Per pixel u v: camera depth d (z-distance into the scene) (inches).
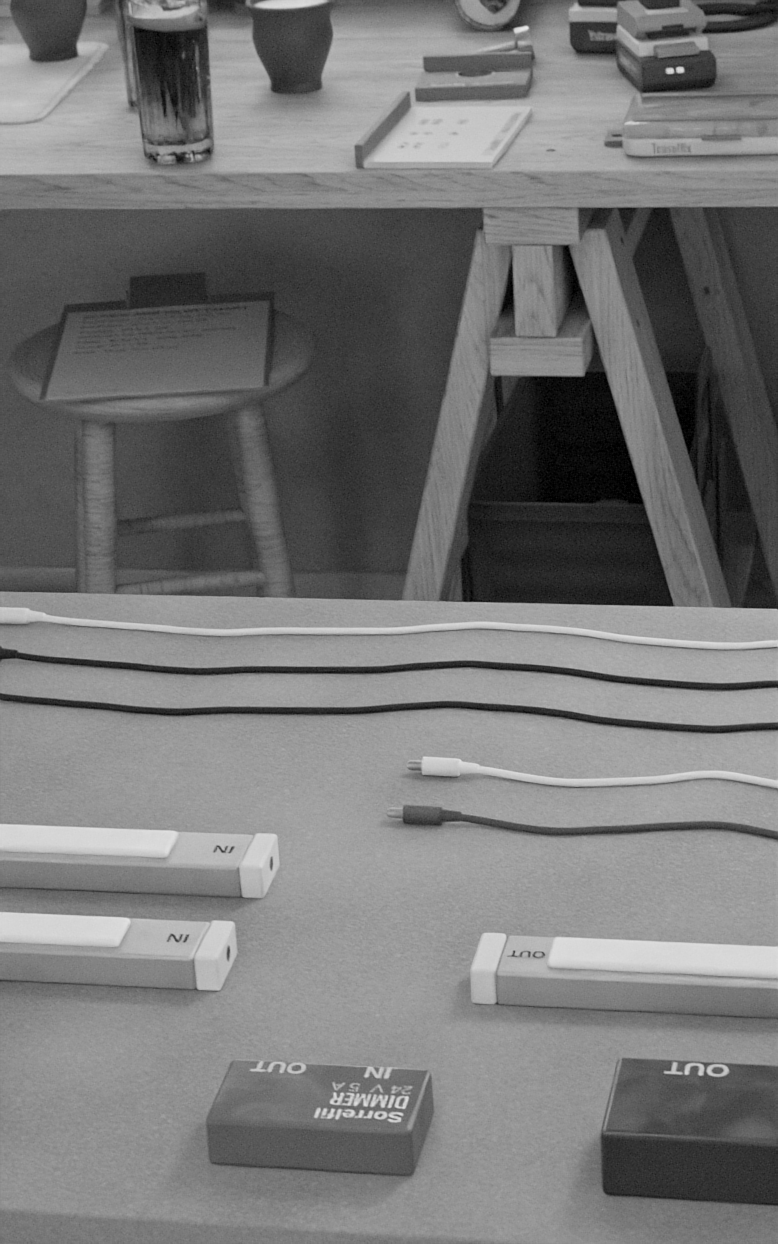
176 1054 54.13
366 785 63.52
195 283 128.10
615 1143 48.81
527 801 62.41
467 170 107.80
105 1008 55.75
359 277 143.60
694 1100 49.47
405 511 148.09
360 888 59.40
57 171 111.06
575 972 54.54
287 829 61.89
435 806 61.60
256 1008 55.43
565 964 54.64
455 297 143.08
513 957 55.17
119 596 73.74
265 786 63.76
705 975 54.18
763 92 110.56
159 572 151.46
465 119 113.52
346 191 108.89
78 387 118.49
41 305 147.35
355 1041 54.17
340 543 149.47
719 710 65.84
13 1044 54.77
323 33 118.92
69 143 114.75
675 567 115.19
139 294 127.81
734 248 139.49
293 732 66.10
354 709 66.70
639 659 68.54
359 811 62.44
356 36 128.67
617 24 122.20
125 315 126.74
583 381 134.50
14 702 68.41
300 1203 49.64
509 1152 50.64
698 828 60.83
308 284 144.24
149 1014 55.46
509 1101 52.07
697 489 117.21
